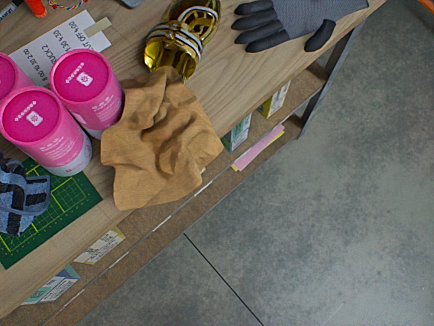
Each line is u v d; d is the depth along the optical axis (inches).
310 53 32.29
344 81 70.04
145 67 32.11
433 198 65.42
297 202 65.41
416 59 70.88
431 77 70.11
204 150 30.06
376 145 67.45
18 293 28.34
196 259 63.51
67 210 29.50
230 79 31.84
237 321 61.43
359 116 68.61
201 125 29.12
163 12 33.19
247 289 62.46
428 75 70.19
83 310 57.79
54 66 25.19
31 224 29.29
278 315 61.59
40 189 29.67
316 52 32.32
